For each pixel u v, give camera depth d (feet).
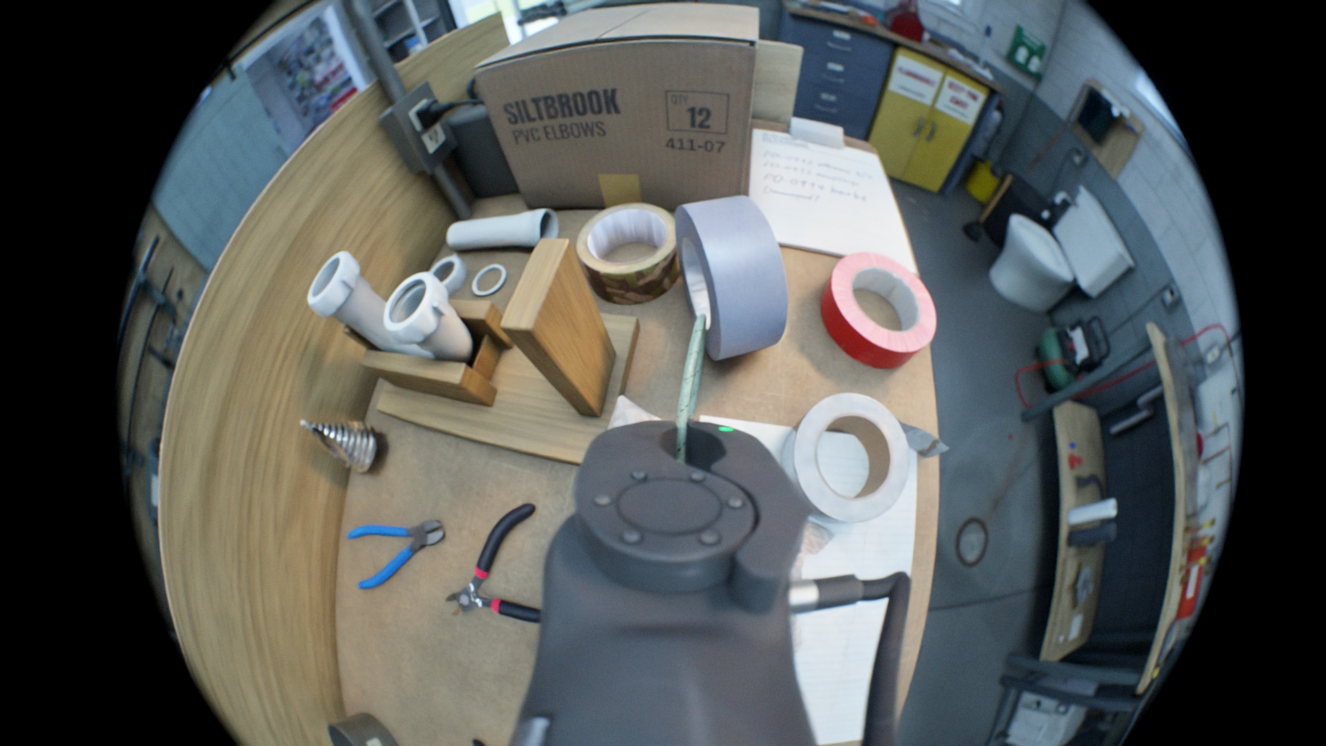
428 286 0.674
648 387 1.042
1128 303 2.062
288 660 0.399
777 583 0.202
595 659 0.164
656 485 0.310
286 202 0.476
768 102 1.543
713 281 0.714
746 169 1.403
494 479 0.956
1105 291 2.619
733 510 0.274
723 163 1.038
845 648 0.744
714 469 0.347
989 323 4.251
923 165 4.877
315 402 0.791
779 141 1.496
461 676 0.721
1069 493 2.529
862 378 1.027
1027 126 3.514
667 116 0.892
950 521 3.293
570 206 1.321
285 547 0.587
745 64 0.681
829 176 1.381
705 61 0.692
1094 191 2.257
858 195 1.331
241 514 0.411
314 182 0.559
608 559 0.231
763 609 0.205
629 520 0.254
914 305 1.002
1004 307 4.368
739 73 0.713
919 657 2.717
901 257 1.193
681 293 1.158
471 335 0.972
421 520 0.908
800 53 1.191
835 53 3.469
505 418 0.954
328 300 0.563
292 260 0.584
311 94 3.526
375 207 0.887
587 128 0.954
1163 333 1.271
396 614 0.782
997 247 4.910
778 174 1.378
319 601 0.687
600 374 0.889
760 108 1.594
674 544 0.229
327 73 3.147
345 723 0.425
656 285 1.094
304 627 0.559
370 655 0.703
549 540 0.892
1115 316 2.437
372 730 0.499
